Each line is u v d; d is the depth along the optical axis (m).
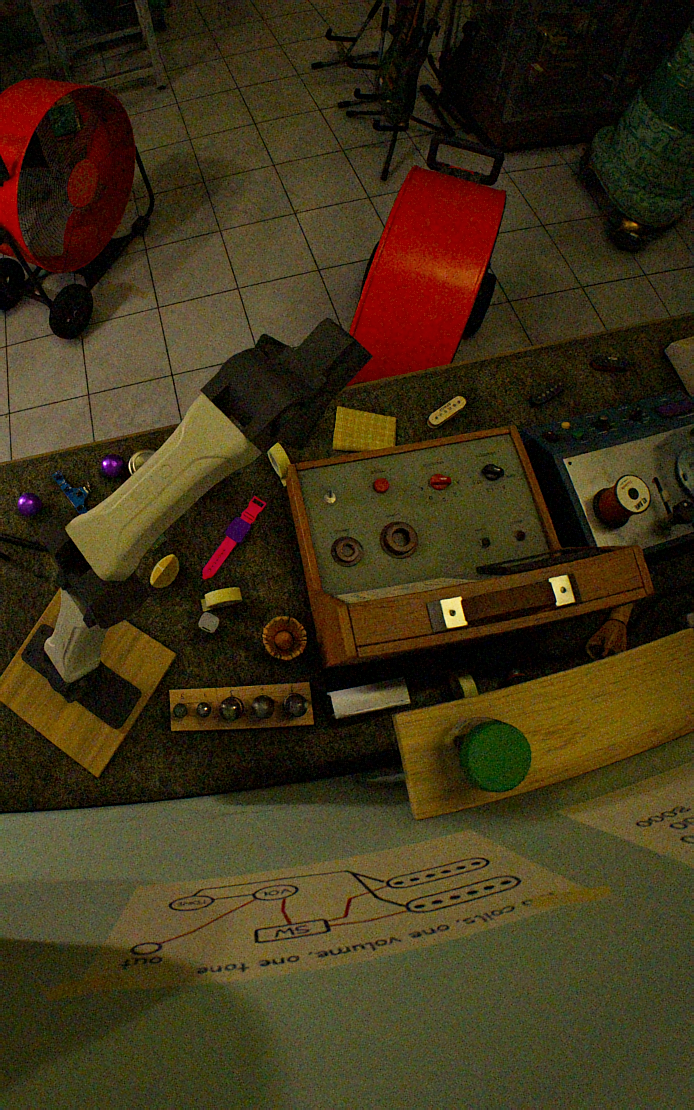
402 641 0.562
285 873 0.374
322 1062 0.144
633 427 0.757
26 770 0.861
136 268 2.255
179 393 1.979
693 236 1.708
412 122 2.248
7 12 2.983
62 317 2.026
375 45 2.520
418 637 0.560
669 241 1.730
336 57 2.537
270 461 0.973
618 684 0.428
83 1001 0.222
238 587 0.902
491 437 0.808
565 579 0.531
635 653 0.433
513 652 0.756
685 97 1.238
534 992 0.146
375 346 1.257
